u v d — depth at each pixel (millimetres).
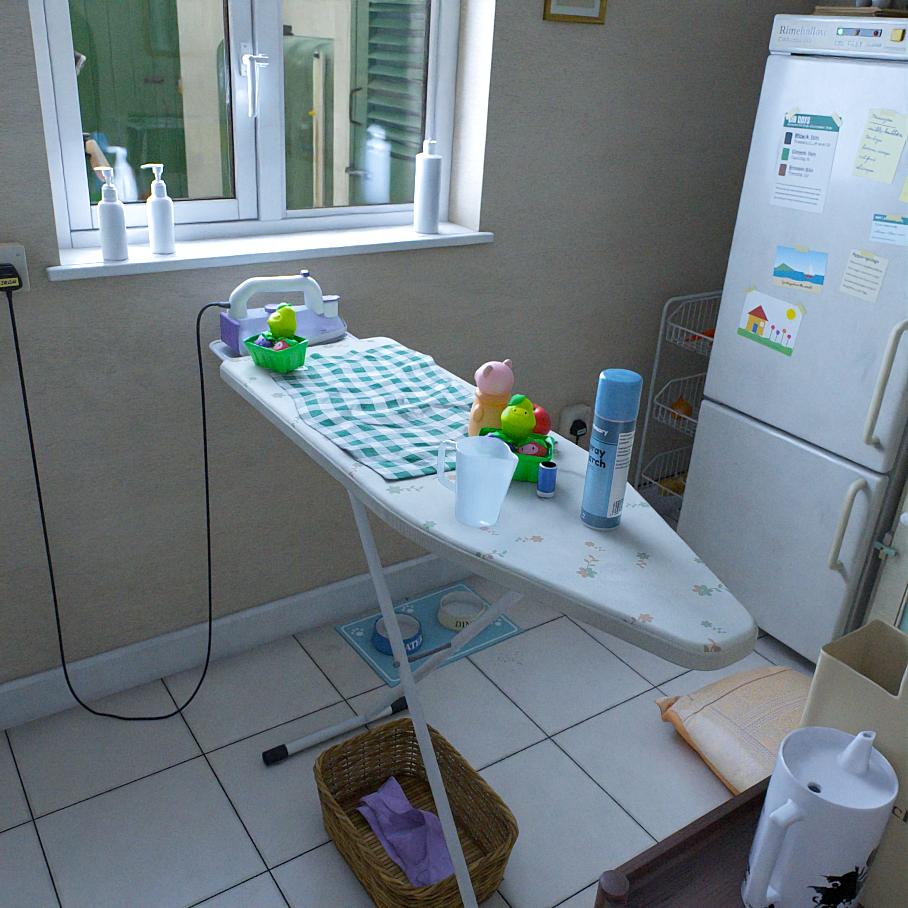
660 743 2125
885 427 2048
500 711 2191
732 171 2717
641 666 2382
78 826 1810
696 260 2780
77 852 1755
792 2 2587
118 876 1712
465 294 2324
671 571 1133
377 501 1270
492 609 1504
